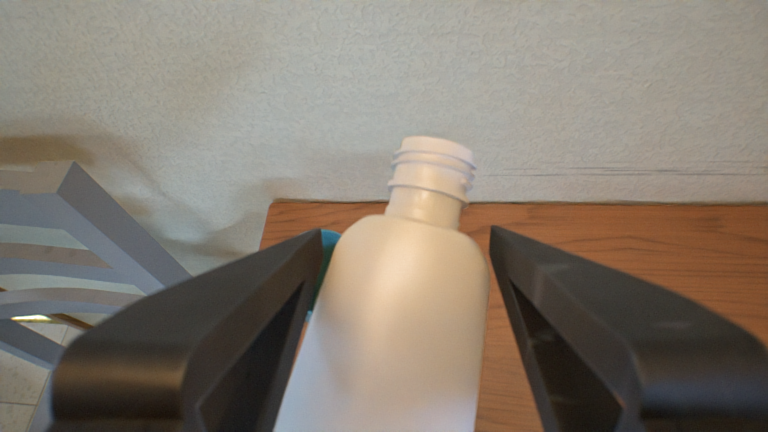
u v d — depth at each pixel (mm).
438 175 134
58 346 848
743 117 369
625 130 394
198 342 75
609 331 76
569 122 392
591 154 425
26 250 548
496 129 408
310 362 131
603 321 79
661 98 360
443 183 134
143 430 71
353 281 131
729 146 399
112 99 421
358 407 123
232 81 387
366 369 125
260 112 417
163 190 557
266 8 322
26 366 1389
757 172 426
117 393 71
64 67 391
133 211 614
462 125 407
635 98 362
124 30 350
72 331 1419
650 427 69
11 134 484
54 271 570
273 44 349
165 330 79
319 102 399
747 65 326
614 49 325
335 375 126
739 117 369
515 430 404
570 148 421
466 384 128
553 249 117
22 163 533
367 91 382
